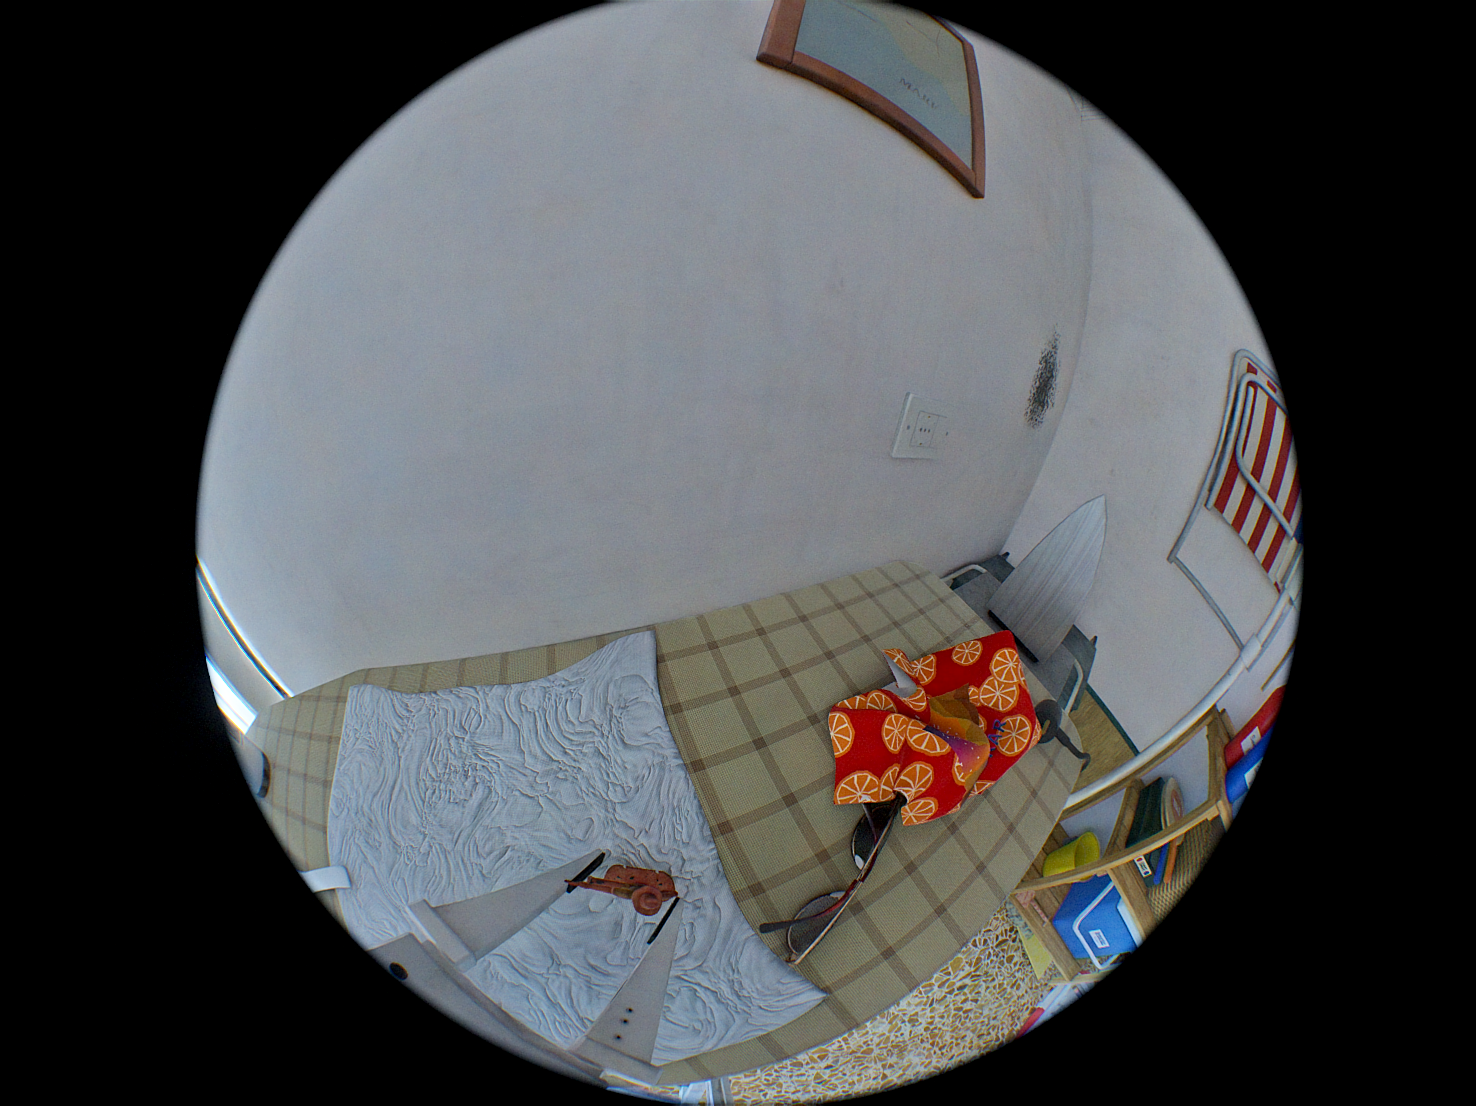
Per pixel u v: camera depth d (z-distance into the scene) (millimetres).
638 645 239
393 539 151
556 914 70
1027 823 118
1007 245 205
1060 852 338
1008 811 132
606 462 219
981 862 105
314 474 74
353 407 83
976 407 369
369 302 53
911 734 142
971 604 350
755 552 345
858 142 107
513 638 266
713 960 67
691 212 131
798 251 173
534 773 140
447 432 144
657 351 187
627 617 319
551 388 169
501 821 105
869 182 139
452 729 138
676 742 183
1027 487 683
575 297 140
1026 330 317
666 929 68
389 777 80
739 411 242
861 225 168
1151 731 271
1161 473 306
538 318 137
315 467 73
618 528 256
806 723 206
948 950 53
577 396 181
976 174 119
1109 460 461
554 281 127
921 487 415
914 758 125
